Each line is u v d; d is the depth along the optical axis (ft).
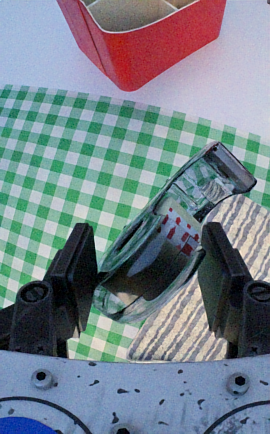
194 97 1.112
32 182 1.169
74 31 1.016
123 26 0.918
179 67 1.134
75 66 1.204
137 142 1.122
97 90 1.174
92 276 0.371
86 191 1.131
